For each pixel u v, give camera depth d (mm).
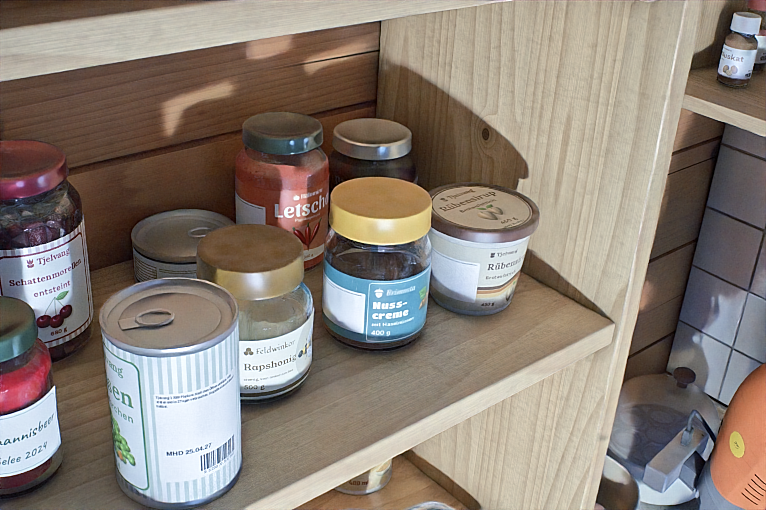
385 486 977
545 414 831
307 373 637
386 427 607
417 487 979
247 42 777
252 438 589
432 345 694
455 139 824
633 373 1510
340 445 588
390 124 833
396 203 653
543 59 723
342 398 631
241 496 543
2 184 576
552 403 820
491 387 654
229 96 787
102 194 745
